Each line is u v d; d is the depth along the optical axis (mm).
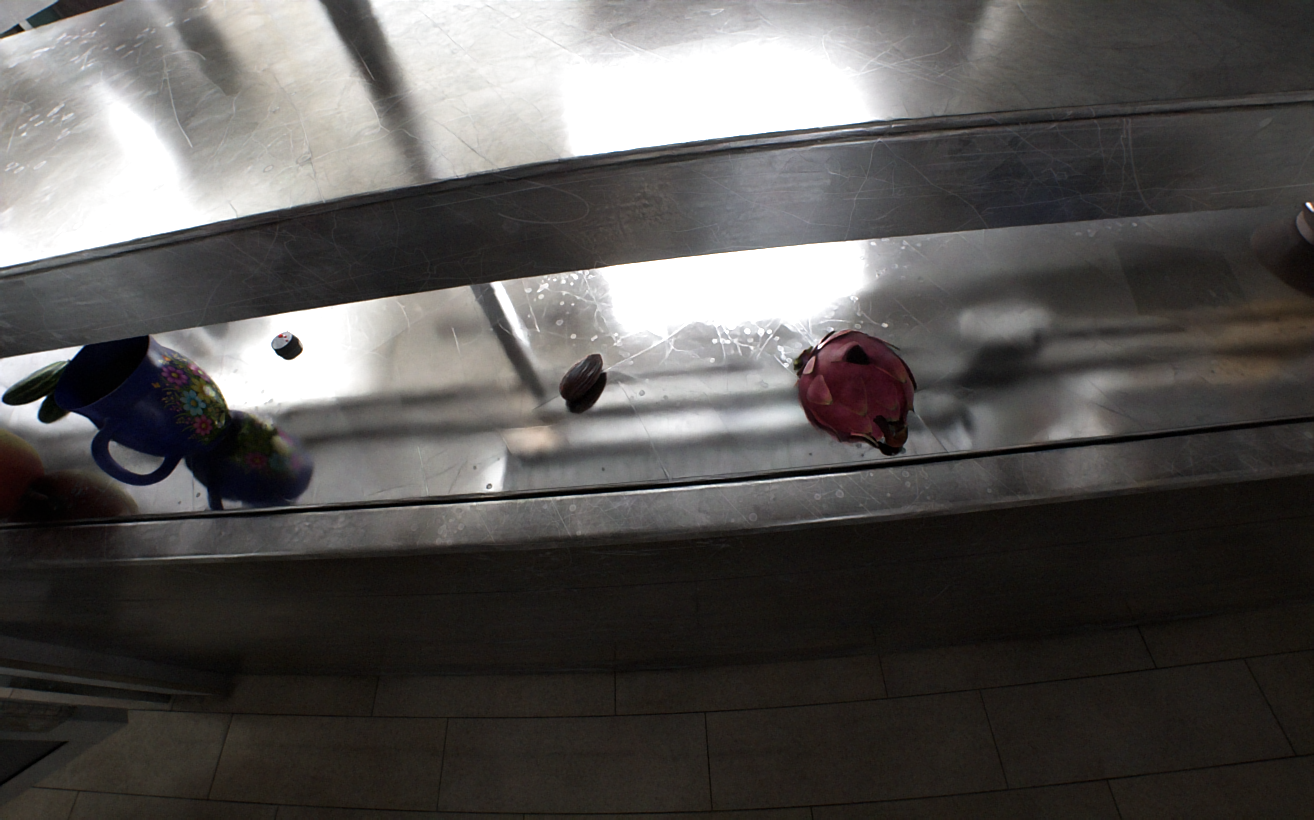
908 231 158
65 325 176
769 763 1104
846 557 495
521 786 1133
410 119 164
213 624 723
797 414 446
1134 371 426
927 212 152
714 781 1097
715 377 478
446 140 152
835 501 396
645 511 412
